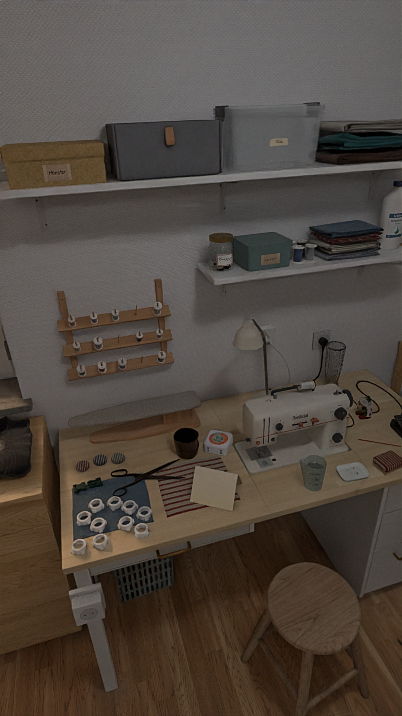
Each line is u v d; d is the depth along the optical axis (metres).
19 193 1.163
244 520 1.346
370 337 2.031
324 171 1.373
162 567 1.870
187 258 1.607
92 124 1.329
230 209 1.569
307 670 1.345
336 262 1.575
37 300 1.522
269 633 1.620
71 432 1.746
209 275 1.499
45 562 1.523
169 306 1.674
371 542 1.663
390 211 1.616
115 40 1.251
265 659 1.689
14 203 1.366
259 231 1.638
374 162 1.437
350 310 1.927
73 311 1.576
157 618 1.839
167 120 1.382
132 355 1.724
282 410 1.483
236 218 1.590
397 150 1.486
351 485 1.454
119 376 1.751
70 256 1.487
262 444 1.508
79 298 1.561
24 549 1.469
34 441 1.576
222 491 1.386
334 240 1.559
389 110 1.569
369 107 1.543
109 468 1.562
